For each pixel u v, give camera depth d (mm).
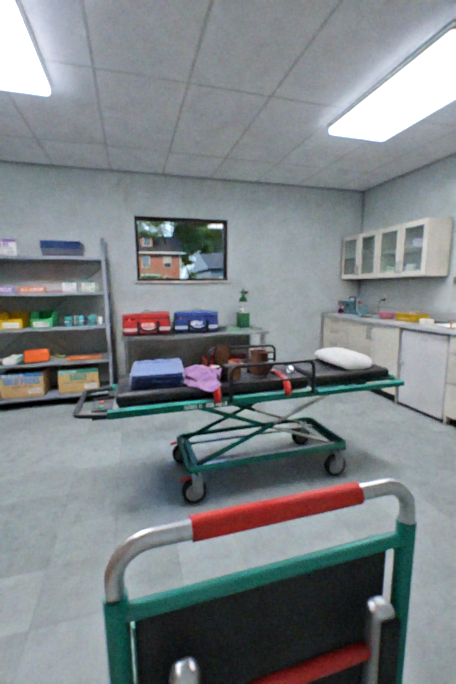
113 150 3377
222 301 4556
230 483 2261
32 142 3174
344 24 1782
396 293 4427
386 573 1541
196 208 4272
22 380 3643
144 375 1939
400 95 2319
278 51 1982
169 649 476
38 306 3925
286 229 4663
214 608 488
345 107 2611
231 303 4596
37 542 1753
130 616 424
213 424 2503
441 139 3203
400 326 3563
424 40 1905
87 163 3720
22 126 2860
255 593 505
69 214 3874
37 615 1360
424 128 2975
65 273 3954
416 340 3421
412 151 3483
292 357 4996
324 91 2393
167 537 422
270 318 4797
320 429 2635
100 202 3947
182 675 415
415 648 1222
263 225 4559
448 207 3645
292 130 2986
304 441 2811
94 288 3753
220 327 4509
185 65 2098
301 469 2425
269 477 2327
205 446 2791
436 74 2092
